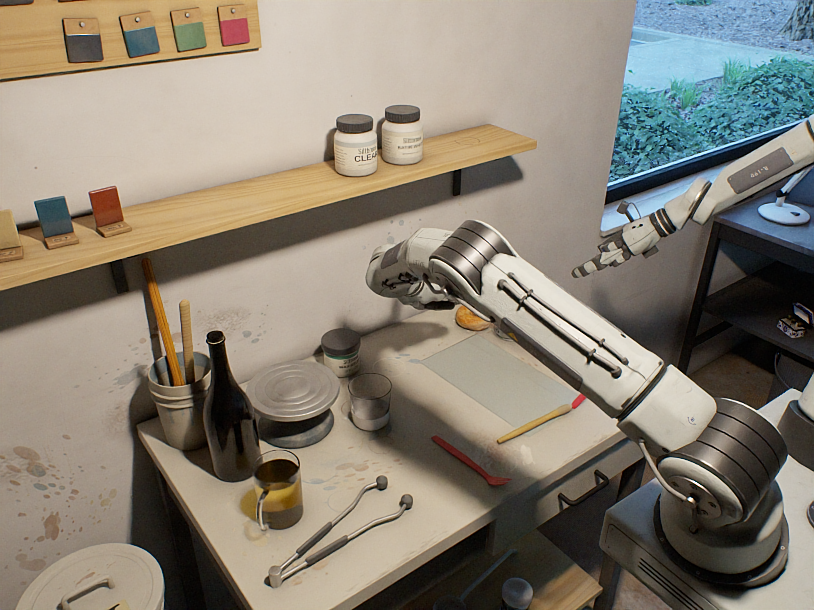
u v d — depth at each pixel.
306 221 1.505
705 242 2.636
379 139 1.532
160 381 1.382
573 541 2.273
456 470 1.338
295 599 1.096
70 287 1.257
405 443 1.402
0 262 1.064
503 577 1.892
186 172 1.298
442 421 1.460
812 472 1.098
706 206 1.425
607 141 2.022
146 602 1.309
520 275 0.929
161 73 1.199
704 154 2.648
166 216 1.217
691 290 2.730
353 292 1.671
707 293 2.826
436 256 0.961
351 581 1.124
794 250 2.338
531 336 0.914
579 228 2.115
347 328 1.707
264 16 1.266
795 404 1.179
